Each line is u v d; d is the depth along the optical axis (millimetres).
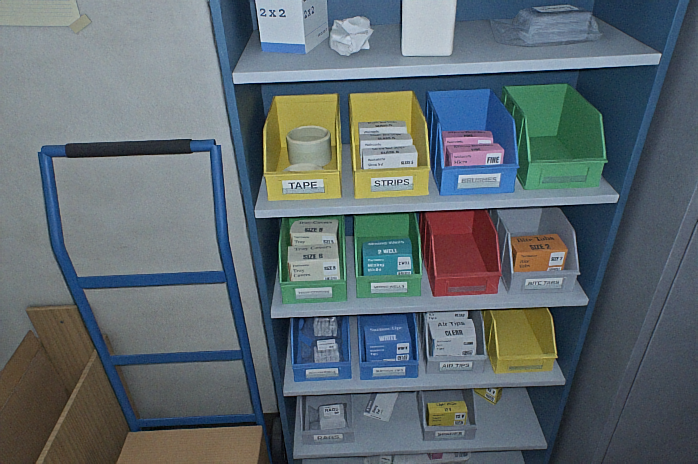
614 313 1111
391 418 1520
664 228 925
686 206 863
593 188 1021
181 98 1171
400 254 1154
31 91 1155
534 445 1437
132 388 1701
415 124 1118
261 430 1494
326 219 1280
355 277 1233
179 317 1535
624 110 971
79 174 1270
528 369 1301
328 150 1128
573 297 1151
